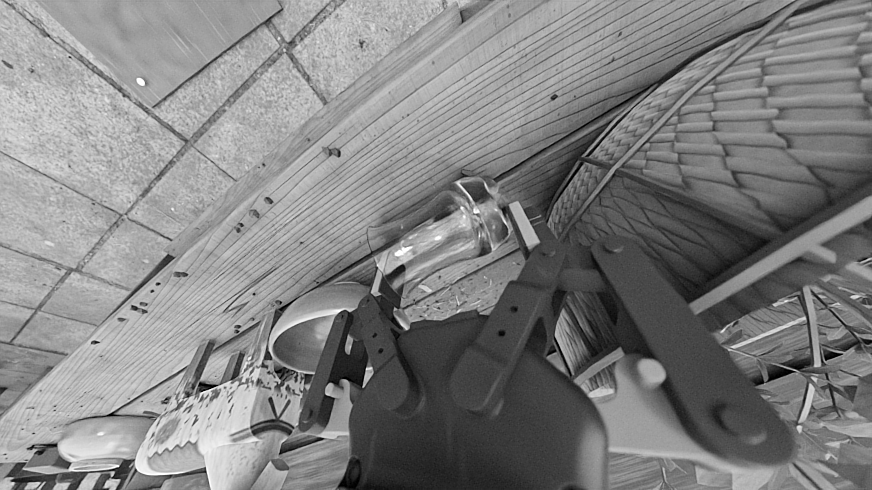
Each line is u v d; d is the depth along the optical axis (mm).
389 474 58
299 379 193
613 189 95
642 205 81
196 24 517
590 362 97
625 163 94
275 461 134
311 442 477
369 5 571
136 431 308
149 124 637
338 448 429
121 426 297
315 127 535
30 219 728
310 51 610
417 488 52
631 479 235
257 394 151
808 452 188
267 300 197
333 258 180
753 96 62
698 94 78
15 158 612
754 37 66
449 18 446
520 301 67
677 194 68
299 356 192
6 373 1249
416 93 113
